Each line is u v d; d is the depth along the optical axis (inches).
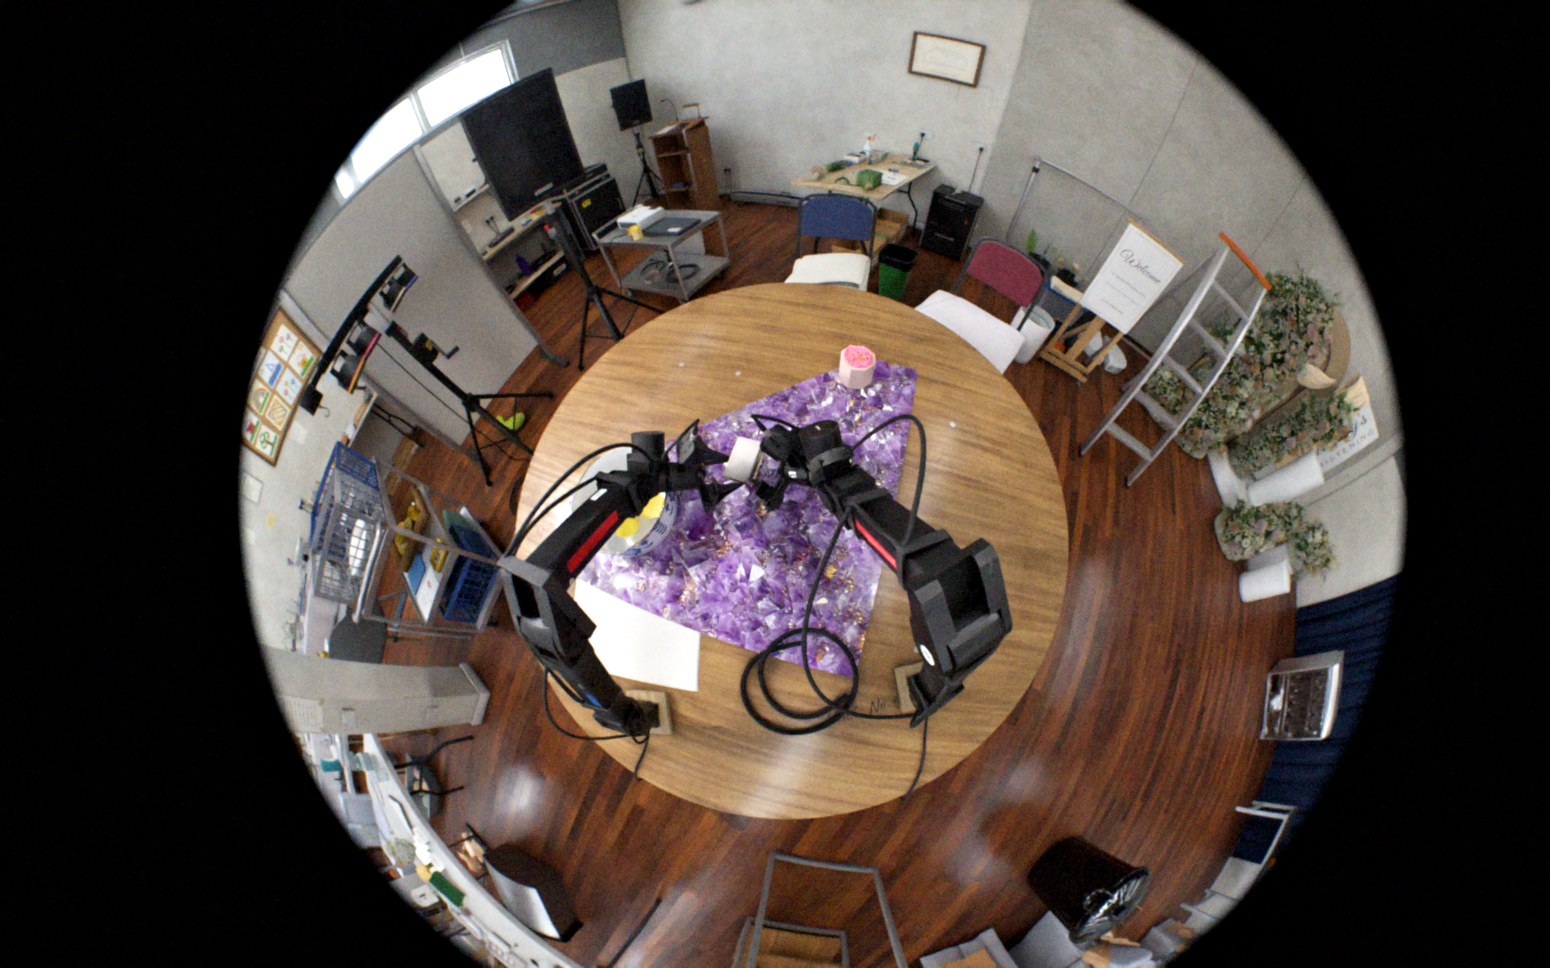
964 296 83.10
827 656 23.28
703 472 23.84
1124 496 61.14
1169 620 49.73
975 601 11.25
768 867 30.82
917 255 67.49
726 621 23.96
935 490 28.58
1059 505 28.53
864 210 48.95
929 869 33.42
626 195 103.65
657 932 22.12
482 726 36.94
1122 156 35.44
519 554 24.76
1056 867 26.13
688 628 23.79
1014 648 23.80
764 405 31.05
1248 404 40.94
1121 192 45.93
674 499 25.98
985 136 55.81
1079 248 72.23
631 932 20.43
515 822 28.53
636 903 25.70
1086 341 61.90
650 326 35.17
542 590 10.20
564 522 13.81
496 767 33.68
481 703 37.64
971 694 22.50
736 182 105.45
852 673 22.84
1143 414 71.67
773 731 21.01
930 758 20.58
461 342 42.40
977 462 29.75
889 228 86.60
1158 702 42.57
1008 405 32.44
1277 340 23.57
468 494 56.54
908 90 50.20
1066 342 79.29
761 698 22.20
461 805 24.93
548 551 11.85
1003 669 23.18
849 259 52.15
